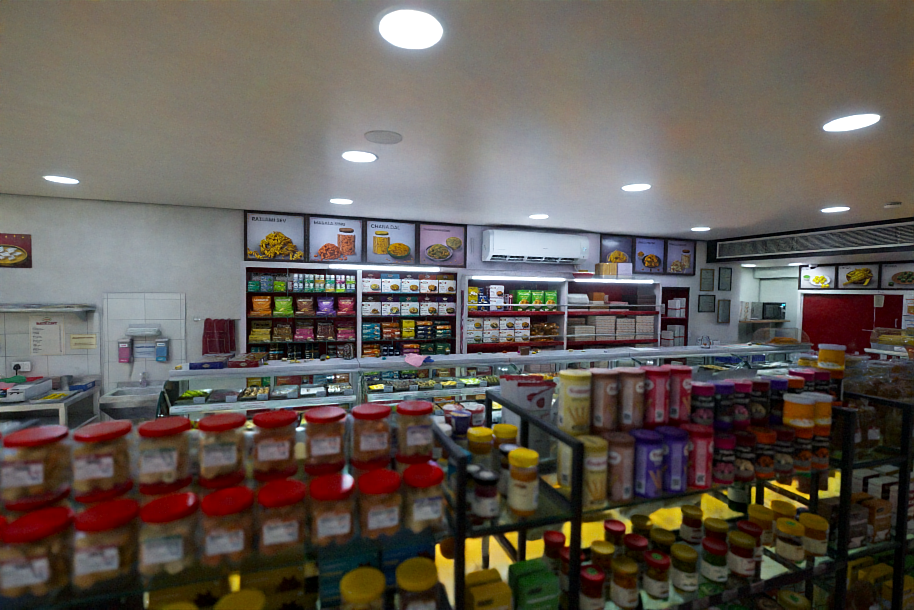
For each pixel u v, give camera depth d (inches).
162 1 46.83
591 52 55.50
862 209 154.24
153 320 165.51
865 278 232.74
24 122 83.00
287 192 141.30
